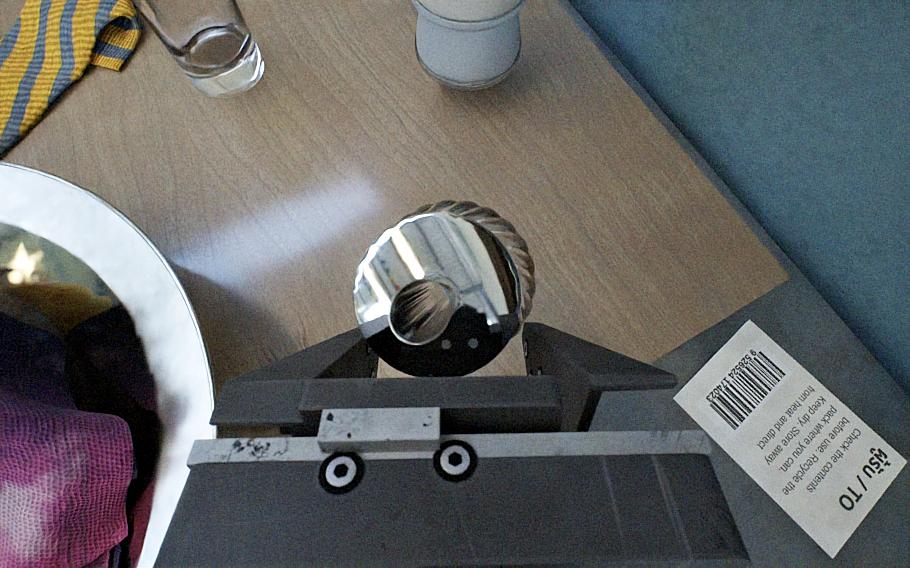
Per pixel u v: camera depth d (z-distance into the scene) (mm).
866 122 269
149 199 346
